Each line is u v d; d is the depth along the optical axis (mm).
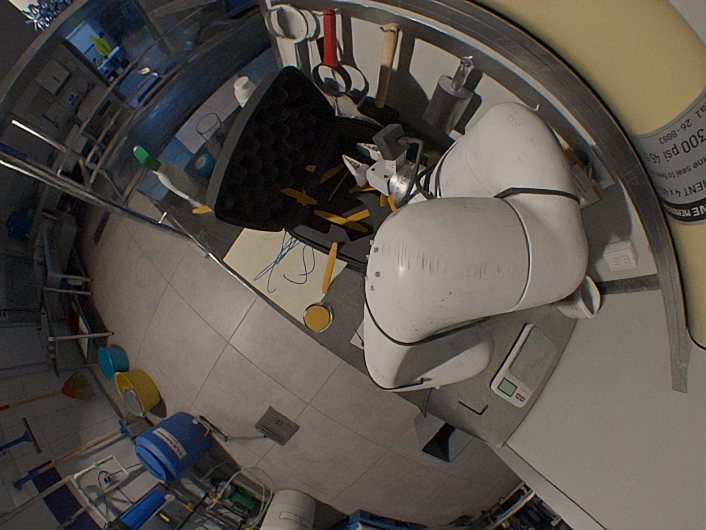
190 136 1557
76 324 1099
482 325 579
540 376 527
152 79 1698
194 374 1388
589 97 64
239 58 642
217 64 643
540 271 123
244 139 376
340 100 642
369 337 206
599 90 61
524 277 124
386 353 187
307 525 951
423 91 480
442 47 320
